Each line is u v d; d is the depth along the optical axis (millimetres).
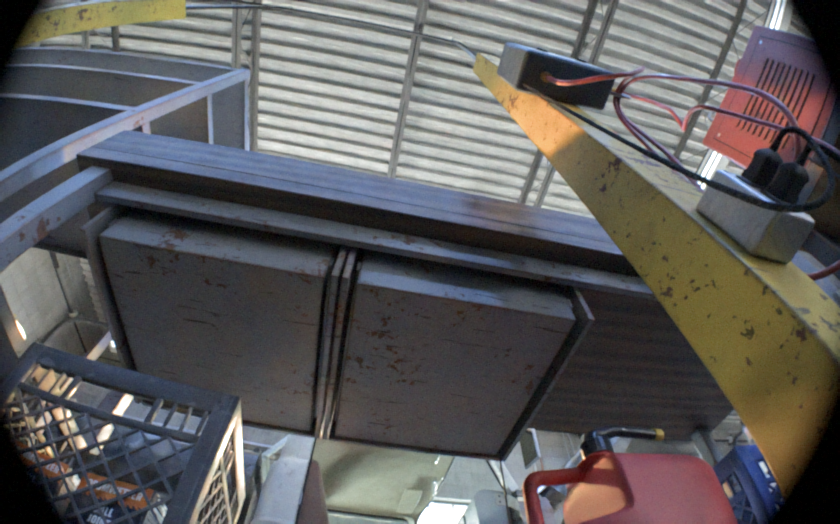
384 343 755
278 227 701
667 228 430
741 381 298
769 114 851
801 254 3269
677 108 4163
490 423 889
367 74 4081
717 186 332
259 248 702
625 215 518
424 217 753
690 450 6617
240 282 681
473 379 806
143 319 737
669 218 430
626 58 3919
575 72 894
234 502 620
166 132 1387
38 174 651
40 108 960
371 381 815
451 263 737
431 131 4394
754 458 582
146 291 698
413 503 3105
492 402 847
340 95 4199
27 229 519
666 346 933
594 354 947
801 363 246
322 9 3714
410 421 888
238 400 527
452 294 704
